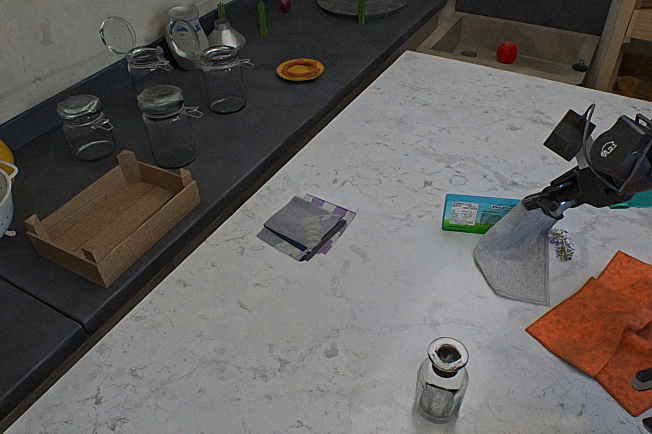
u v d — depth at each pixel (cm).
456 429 72.1
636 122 68.9
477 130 128.3
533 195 88.8
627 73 184.9
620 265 93.3
